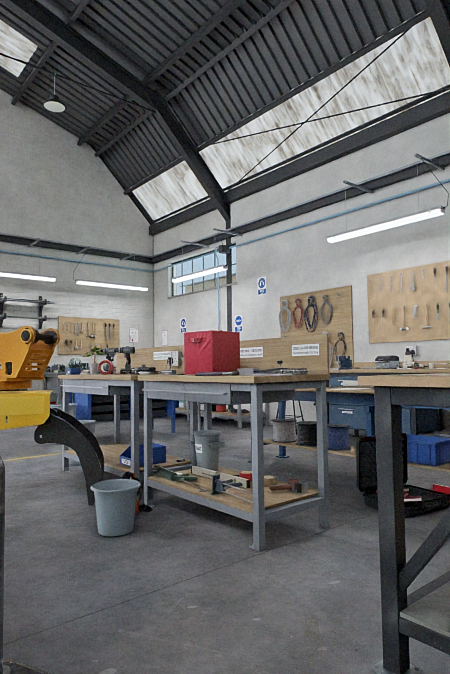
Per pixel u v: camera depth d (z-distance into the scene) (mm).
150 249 10797
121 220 10374
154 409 7449
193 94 7814
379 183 6344
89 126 9422
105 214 10142
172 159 9123
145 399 3400
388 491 1265
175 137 8116
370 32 5778
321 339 2928
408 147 6126
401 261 6159
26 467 4726
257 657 1584
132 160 9769
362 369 5656
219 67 7213
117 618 1844
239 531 2800
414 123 5978
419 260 5972
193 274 8488
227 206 8850
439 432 5327
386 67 5956
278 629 1751
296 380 2706
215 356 3065
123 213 10414
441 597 1309
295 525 2891
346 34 5973
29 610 1915
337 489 3718
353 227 6735
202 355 3108
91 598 2008
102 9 6788
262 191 8167
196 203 9540
